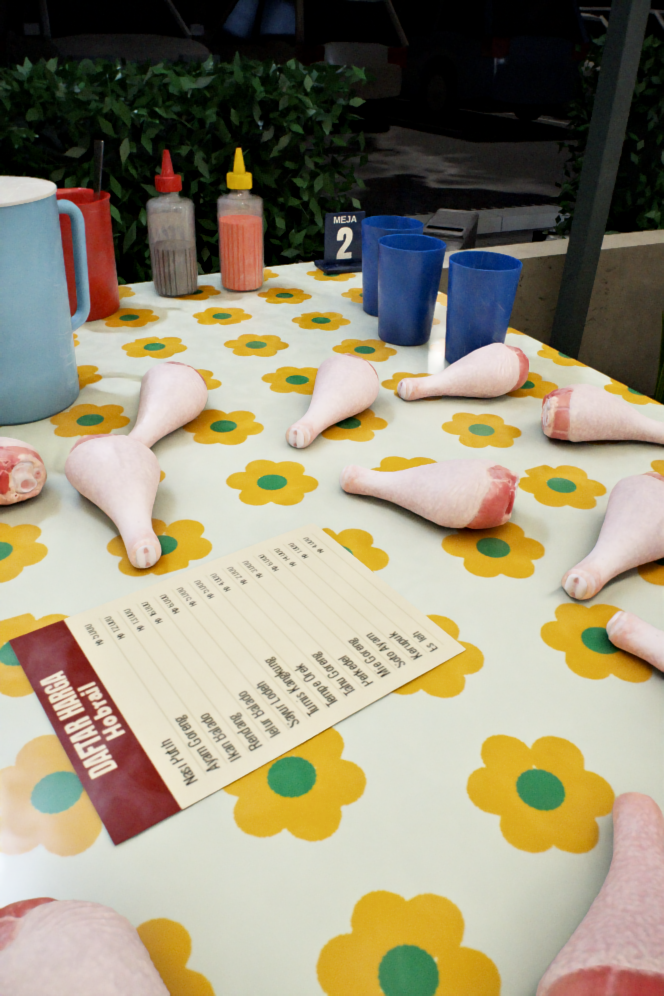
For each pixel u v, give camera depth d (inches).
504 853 12.25
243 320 33.54
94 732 14.04
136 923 11.06
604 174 66.84
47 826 12.37
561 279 73.99
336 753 13.90
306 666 15.70
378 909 11.39
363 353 30.65
